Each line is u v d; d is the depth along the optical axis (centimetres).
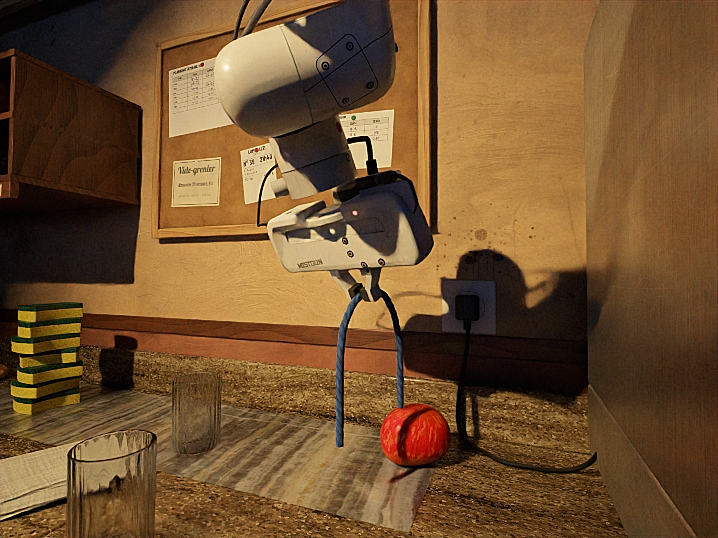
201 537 37.3
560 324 59.2
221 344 81.9
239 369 77.0
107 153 84.2
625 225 34.4
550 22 61.0
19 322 71.7
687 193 22.0
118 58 96.0
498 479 48.3
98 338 95.3
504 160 62.8
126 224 93.3
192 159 84.4
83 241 98.6
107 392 83.1
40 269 104.5
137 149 90.9
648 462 28.8
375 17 27.5
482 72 64.5
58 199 84.7
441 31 67.2
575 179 59.1
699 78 20.5
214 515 40.7
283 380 73.3
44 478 46.1
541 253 60.5
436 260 66.3
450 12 66.7
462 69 65.7
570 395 56.2
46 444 57.6
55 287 102.0
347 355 71.5
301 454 54.5
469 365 63.7
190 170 84.4
